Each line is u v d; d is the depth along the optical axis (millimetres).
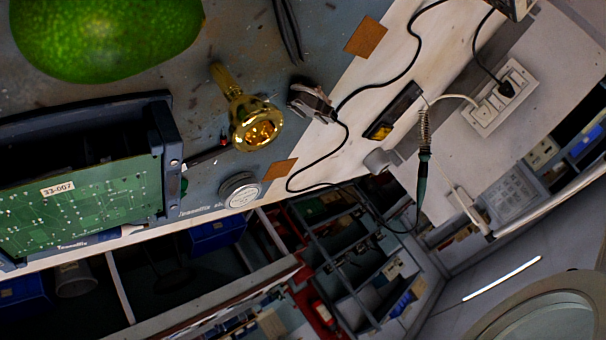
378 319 2432
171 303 1825
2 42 74
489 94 515
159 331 1114
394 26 291
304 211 2871
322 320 2367
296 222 2871
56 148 138
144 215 200
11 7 50
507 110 494
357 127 476
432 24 332
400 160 735
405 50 352
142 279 1808
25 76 97
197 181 306
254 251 2597
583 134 2069
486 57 527
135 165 153
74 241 206
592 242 1553
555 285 178
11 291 858
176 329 1163
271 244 2686
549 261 1970
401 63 377
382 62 345
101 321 1417
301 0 190
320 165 517
